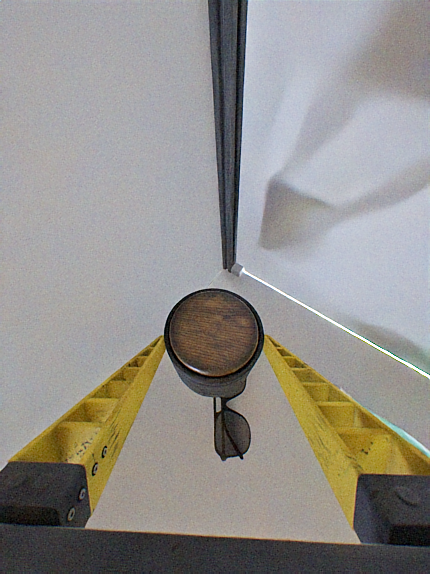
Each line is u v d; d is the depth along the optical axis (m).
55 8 0.097
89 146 0.137
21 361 0.180
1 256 0.130
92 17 0.108
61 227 0.149
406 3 0.114
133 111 0.147
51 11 0.096
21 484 0.063
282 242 0.312
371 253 0.236
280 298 0.415
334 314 0.366
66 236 0.155
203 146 0.219
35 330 0.175
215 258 0.398
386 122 0.152
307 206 0.242
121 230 0.192
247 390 0.356
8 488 0.062
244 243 0.373
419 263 0.212
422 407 0.318
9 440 0.218
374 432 0.078
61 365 0.221
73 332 0.210
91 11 0.106
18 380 0.188
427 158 0.153
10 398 0.191
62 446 0.086
